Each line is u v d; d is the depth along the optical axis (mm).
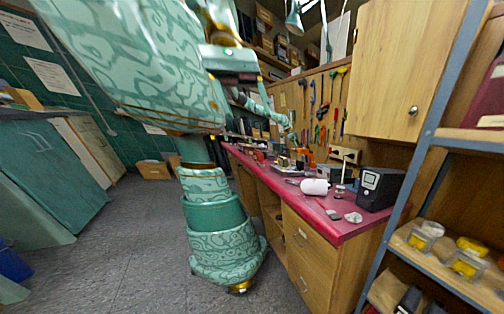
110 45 359
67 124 1533
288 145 1653
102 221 1340
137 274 978
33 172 985
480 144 272
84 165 1557
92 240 1146
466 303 712
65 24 333
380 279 765
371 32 509
